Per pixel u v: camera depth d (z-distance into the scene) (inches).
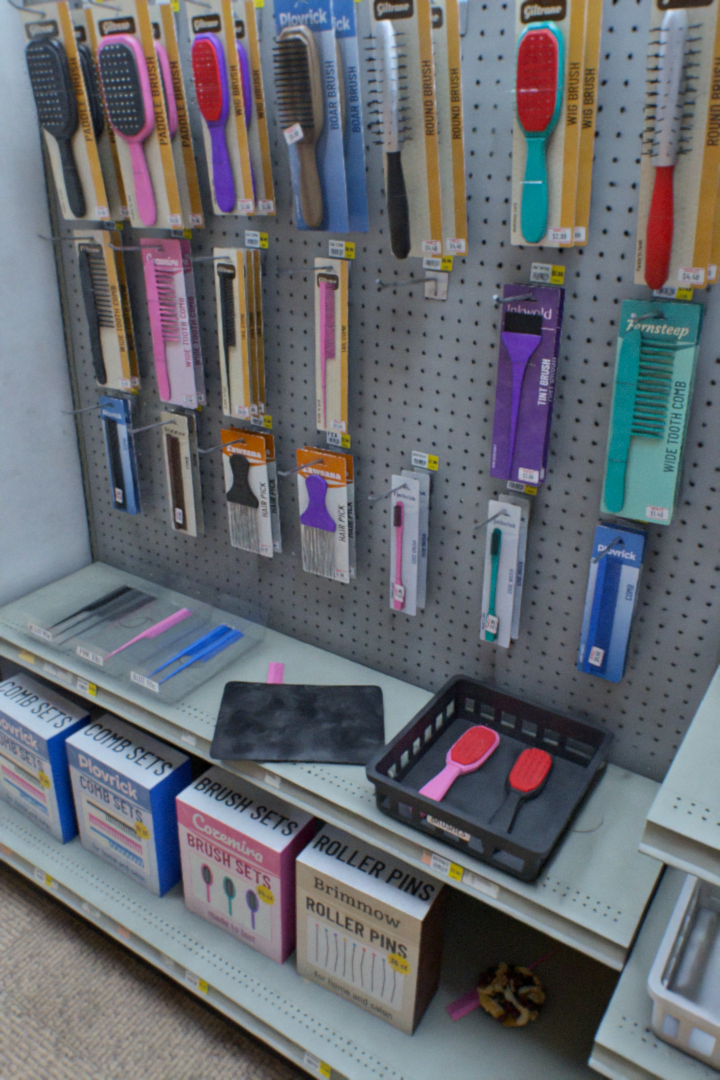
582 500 44.30
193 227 50.93
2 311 57.08
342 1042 47.97
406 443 49.05
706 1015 32.99
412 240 40.59
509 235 41.44
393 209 38.74
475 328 44.15
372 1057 47.25
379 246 45.50
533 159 36.28
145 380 59.08
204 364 55.50
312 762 48.29
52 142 51.63
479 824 40.62
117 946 59.25
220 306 49.69
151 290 52.97
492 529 45.40
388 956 46.69
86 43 49.40
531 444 42.80
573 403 42.69
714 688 37.02
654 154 31.78
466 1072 46.65
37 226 57.62
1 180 54.60
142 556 66.32
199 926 54.59
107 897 56.42
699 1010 33.17
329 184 42.54
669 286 38.24
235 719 50.73
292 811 50.97
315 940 49.56
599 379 41.53
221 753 48.17
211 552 61.71
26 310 58.59
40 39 48.07
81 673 55.36
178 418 56.01
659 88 30.59
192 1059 52.61
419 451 48.76
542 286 40.43
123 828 55.94
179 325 52.94
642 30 35.31
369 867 47.30
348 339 51.52
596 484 43.56
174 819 55.35
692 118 31.60
